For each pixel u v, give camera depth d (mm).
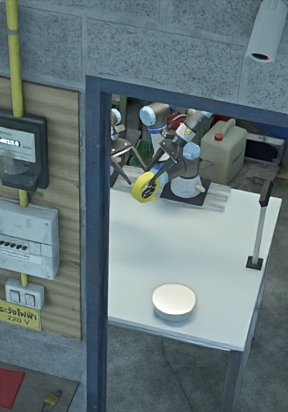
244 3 2027
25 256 2649
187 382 4089
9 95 2367
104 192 2567
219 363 4180
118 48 2197
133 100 5797
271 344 4279
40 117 2369
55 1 2167
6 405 2979
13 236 2616
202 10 2067
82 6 2154
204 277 3411
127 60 2211
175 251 3513
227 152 4992
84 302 2814
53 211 2567
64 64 2274
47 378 3073
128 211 3683
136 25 2146
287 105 2161
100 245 2658
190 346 4251
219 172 5103
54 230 2581
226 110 2219
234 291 3361
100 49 2214
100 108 2331
